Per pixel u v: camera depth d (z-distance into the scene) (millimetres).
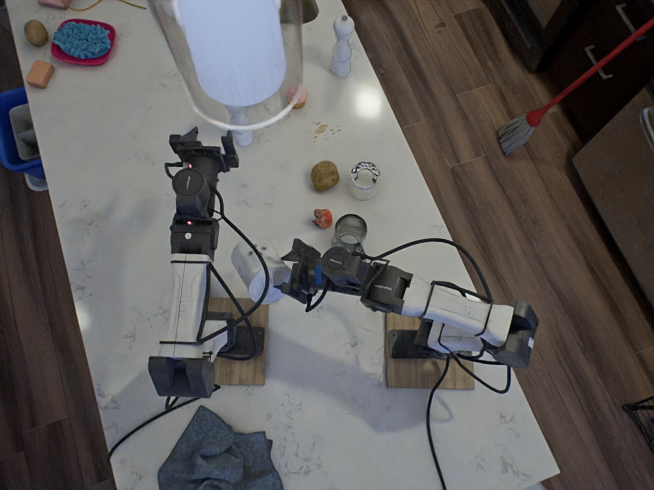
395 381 1294
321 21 1638
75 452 2106
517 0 2519
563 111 2598
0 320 2264
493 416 1287
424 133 2555
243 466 1235
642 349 2248
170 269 1393
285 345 1335
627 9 1984
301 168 1485
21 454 2102
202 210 946
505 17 2668
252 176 1476
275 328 1348
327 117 1535
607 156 2154
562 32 2359
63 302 2290
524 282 2333
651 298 2181
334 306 1366
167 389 925
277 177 1476
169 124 1524
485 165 2506
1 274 2325
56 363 2211
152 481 1236
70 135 1511
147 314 1356
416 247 1417
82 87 1559
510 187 2472
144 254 1405
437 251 1414
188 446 1257
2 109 1803
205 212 945
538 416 2162
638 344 2254
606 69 2187
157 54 1597
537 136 2555
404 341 1314
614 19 2059
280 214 1442
